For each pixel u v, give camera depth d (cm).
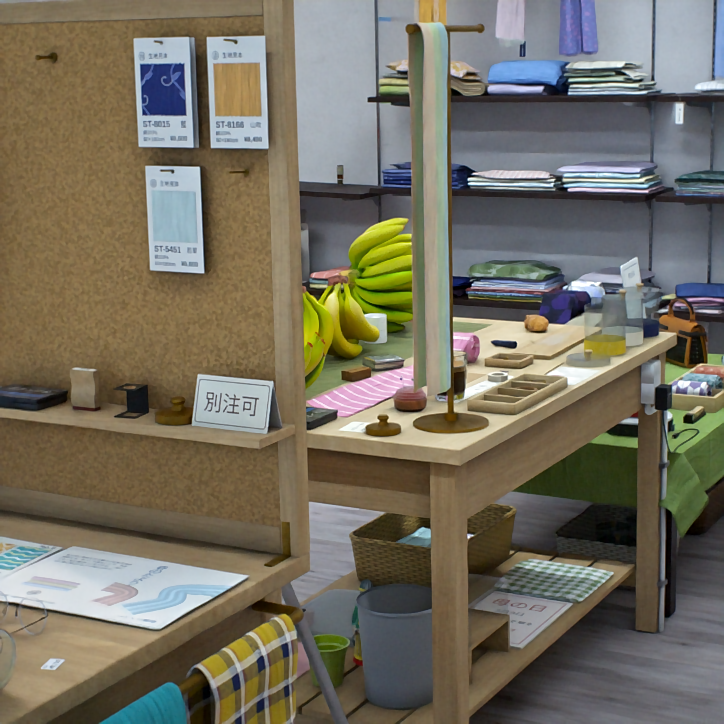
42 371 233.4
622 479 390.9
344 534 468.9
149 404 224.8
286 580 214.4
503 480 296.3
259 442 205.7
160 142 212.1
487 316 684.1
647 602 384.4
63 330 229.9
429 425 287.3
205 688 195.4
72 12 218.2
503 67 630.3
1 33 225.1
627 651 375.0
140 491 228.6
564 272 662.9
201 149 212.3
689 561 438.0
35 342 232.9
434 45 268.4
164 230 216.0
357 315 346.5
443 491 278.0
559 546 422.3
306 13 699.0
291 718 204.7
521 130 660.2
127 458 228.6
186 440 222.8
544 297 475.2
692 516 382.5
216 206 212.9
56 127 223.5
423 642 302.0
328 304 344.4
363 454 288.4
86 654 184.2
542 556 392.3
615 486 392.0
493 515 396.8
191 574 210.0
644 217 641.5
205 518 223.7
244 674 194.0
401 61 654.0
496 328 385.9
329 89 700.6
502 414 297.4
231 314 215.0
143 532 229.8
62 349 230.7
